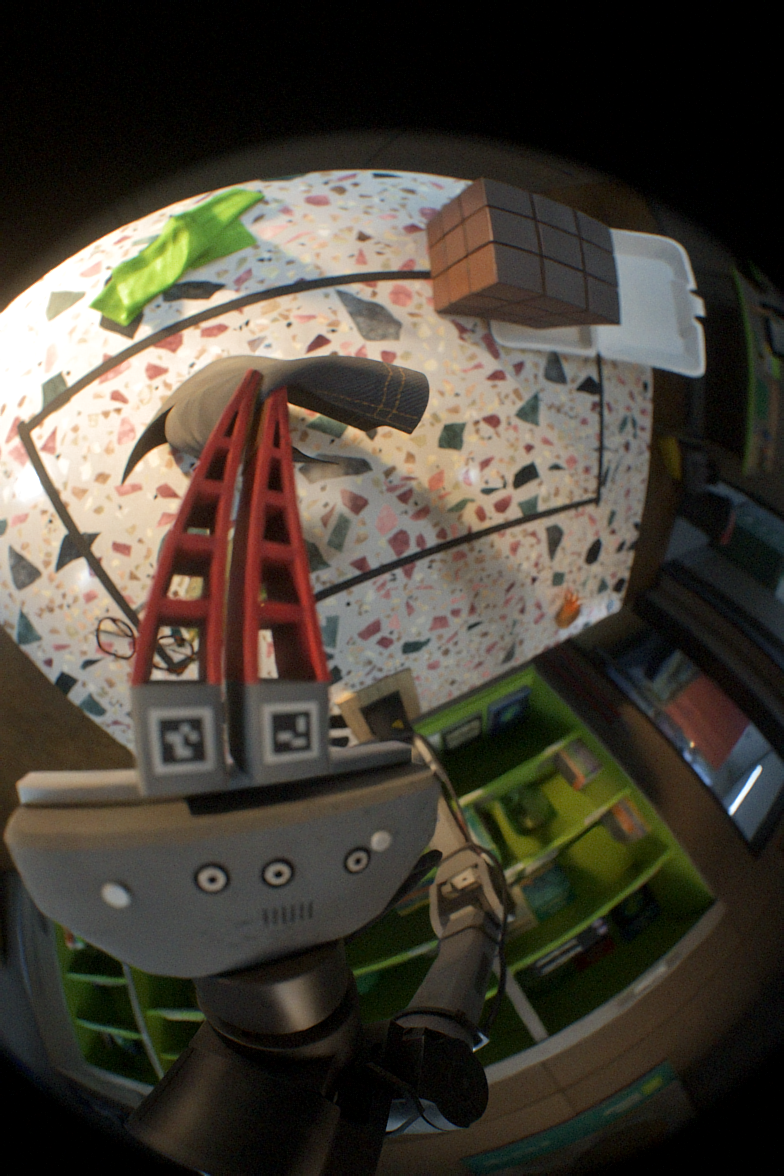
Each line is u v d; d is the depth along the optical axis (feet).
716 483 4.169
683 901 2.774
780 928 1.612
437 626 1.875
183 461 0.869
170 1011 2.489
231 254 0.368
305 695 0.241
